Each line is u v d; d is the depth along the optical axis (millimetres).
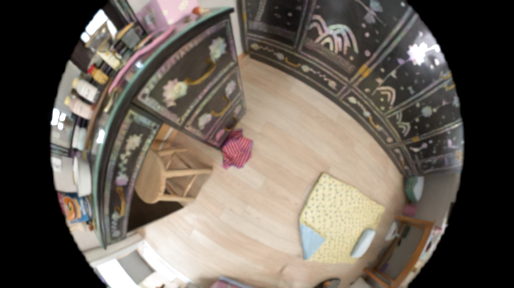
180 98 262
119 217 146
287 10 361
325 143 807
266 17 464
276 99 877
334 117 851
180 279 505
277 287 534
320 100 881
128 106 131
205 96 353
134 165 199
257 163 783
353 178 748
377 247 534
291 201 729
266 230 687
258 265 613
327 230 657
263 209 721
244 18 522
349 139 813
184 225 681
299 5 298
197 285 505
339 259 562
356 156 784
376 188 715
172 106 251
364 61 369
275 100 876
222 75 358
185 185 749
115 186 139
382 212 631
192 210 711
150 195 340
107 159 110
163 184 362
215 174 768
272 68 947
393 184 704
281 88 899
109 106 95
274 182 757
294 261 615
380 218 636
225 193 743
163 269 510
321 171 767
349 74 521
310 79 789
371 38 223
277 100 876
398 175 720
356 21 204
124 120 134
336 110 865
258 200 734
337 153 791
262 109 860
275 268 603
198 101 336
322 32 393
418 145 320
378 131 666
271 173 769
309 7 284
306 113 855
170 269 532
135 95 136
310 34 450
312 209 696
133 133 169
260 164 781
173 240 639
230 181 759
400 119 402
